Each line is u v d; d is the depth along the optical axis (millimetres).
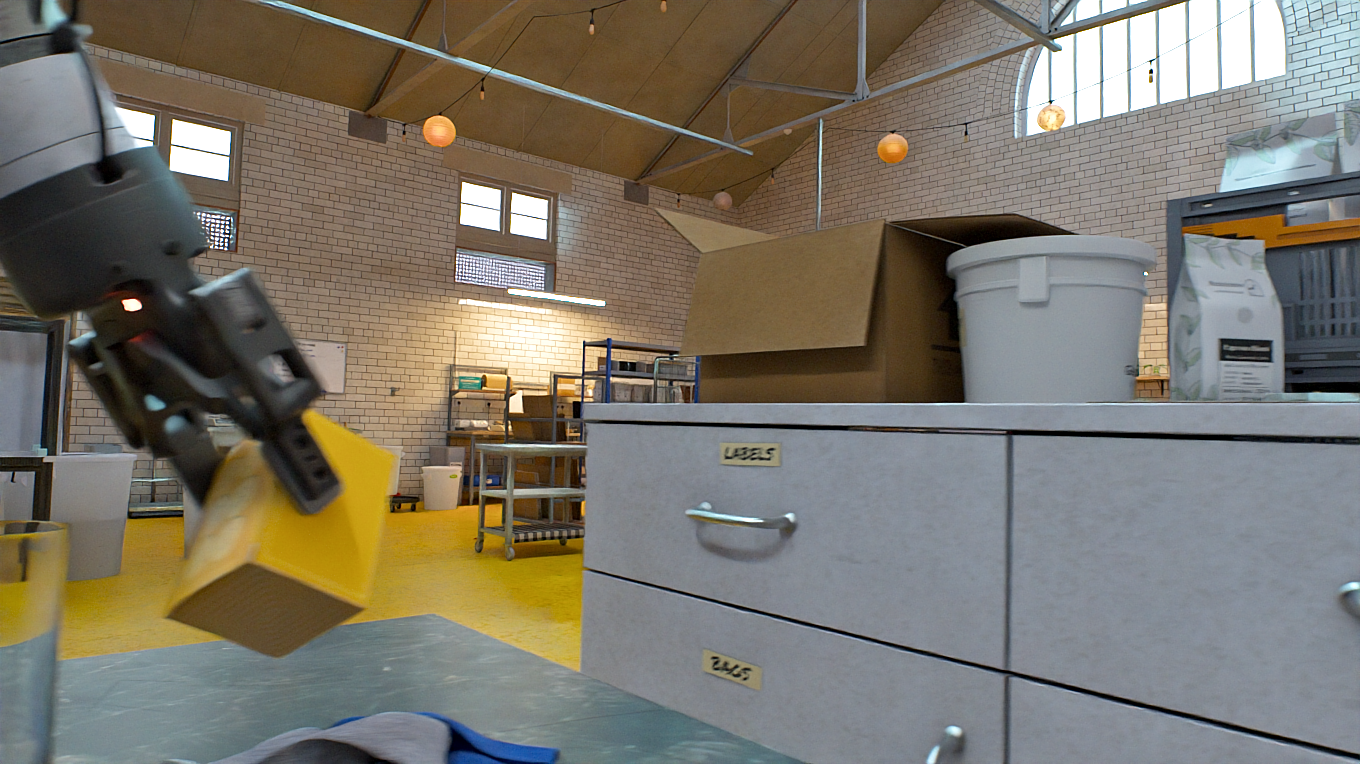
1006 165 11123
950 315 1148
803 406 885
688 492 1017
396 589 5337
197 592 356
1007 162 11115
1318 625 552
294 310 10018
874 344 1065
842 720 832
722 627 962
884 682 799
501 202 11958
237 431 8937
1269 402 623
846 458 846
